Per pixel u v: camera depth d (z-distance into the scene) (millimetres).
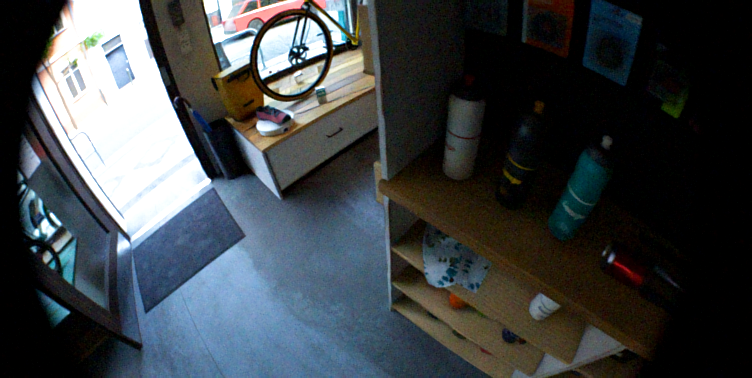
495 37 501
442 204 523
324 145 1866
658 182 309
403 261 925
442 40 501
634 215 394
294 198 1818
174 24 1240
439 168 600
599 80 355
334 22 1775
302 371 987
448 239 744
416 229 809
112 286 1016
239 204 1825
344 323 1168
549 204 482
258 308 1241
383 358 1019
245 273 1405
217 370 954
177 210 1839
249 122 1774
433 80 544
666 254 278
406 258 743
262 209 1770
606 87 348
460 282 659
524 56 474
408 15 397
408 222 785
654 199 330
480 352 880
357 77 2125
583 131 447
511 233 449
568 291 335
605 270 313
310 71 2375
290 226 1642
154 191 2064
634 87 289
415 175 591
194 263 1454
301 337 1121
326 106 1788
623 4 218
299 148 1713
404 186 571
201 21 1402
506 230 456
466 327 771
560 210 395
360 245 1498
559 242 411
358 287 1308
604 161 279
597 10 236
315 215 1691
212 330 1128
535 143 372
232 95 1635
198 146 1859
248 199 1854
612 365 336
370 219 1627
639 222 380
